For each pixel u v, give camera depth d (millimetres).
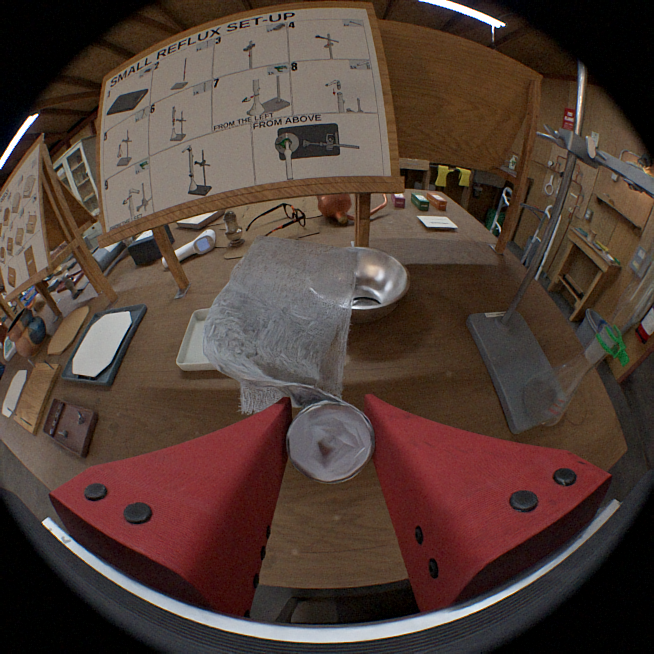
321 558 168
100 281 428
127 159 202
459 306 395
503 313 349
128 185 221
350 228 608
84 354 353
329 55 161
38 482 598
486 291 419
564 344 311
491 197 2432
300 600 531
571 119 742
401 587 544
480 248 533
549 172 1377
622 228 725
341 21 128
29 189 164
